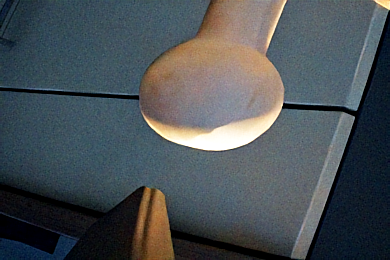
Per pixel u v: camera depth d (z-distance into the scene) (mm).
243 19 67
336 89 617
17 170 882
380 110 631
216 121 62
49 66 945
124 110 794
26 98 947
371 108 622
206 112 62
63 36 957
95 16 927
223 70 62
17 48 1030
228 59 63
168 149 718
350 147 605
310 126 616
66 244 1541
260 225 600
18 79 985
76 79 887
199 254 600
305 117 624
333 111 608
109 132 794
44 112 901
